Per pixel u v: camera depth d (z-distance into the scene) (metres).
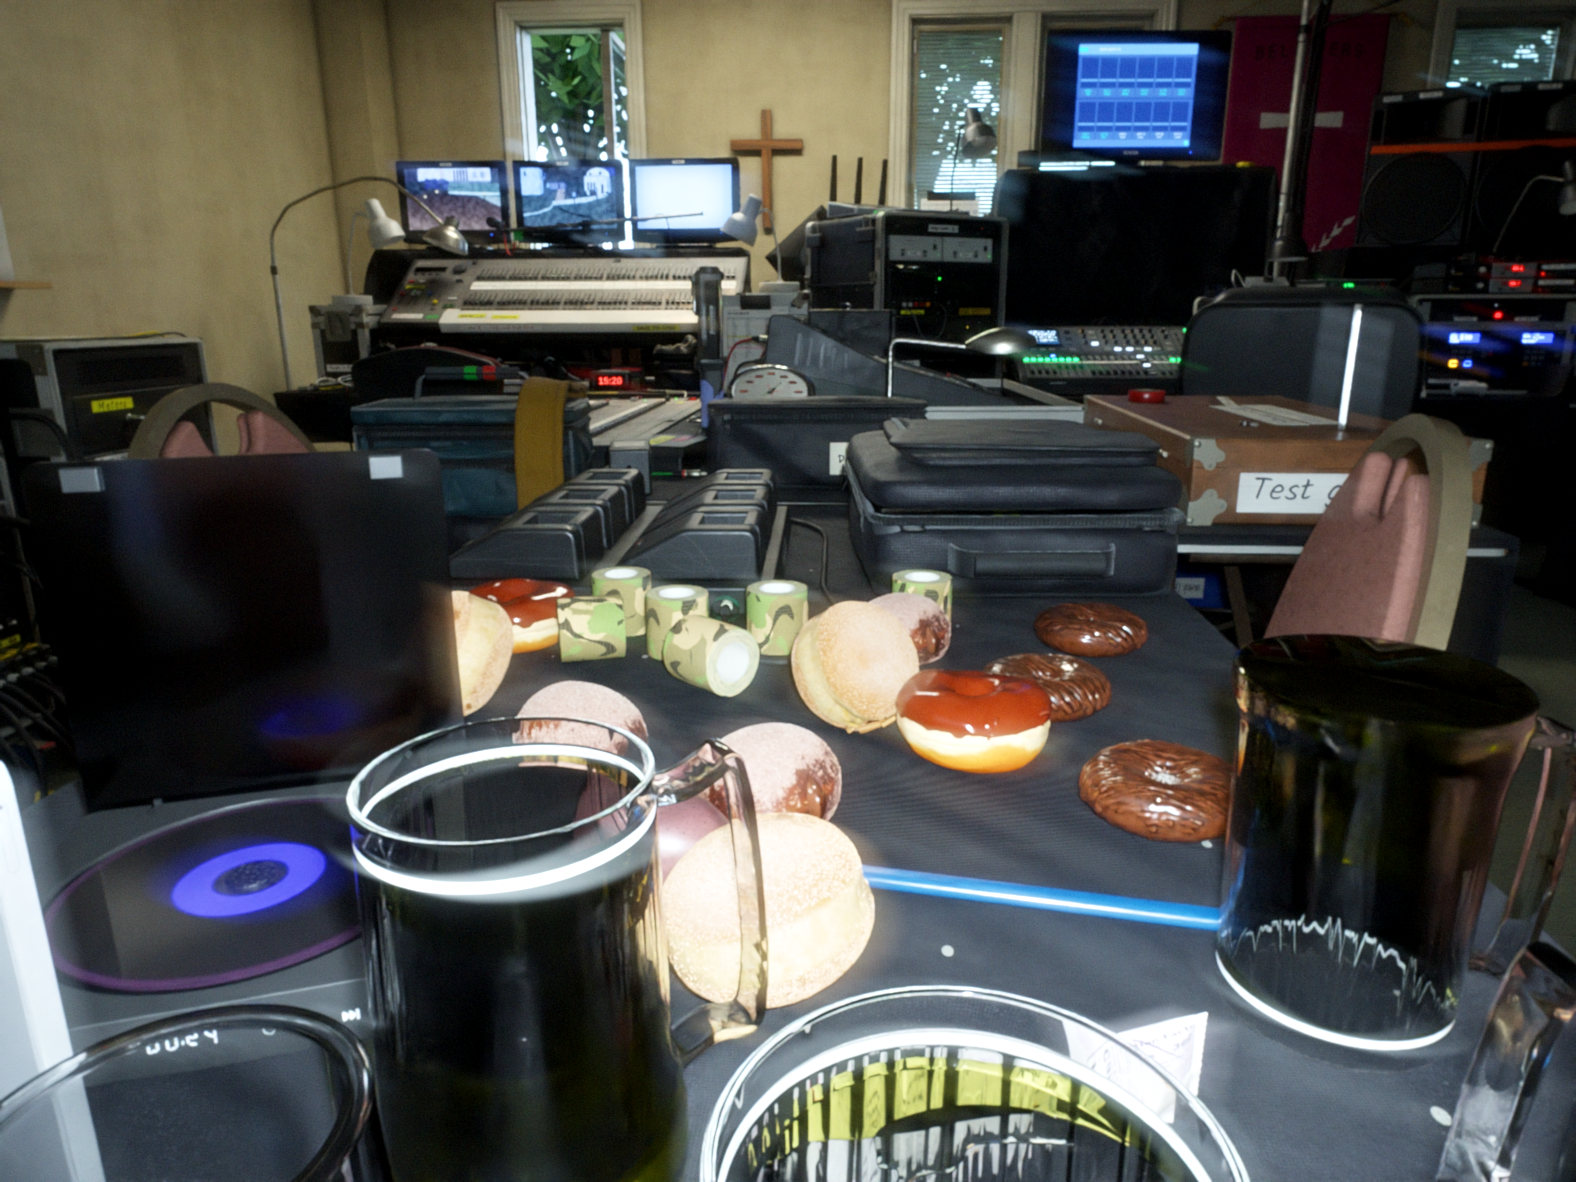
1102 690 0.700
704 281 1.920
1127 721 0.699
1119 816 0.541
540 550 0.938
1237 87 4.900
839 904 0.395
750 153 5.175
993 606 0.971
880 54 5.015
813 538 1.262
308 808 0.520
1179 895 0.492
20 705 2.028
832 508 1.452
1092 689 0.695
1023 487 0.937
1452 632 1.390
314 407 3.522
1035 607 0.968
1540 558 4.304
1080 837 0.546
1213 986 0.426
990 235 3.586
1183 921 0.463
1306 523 1.316
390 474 0.515
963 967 0.438
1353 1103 0.363
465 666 0.675
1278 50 4.847
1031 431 1.052
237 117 4.292
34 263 3.263
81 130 3.448
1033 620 0.927
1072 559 0.911
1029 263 3.931
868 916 0.412
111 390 2.371
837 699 0.657
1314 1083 0.372
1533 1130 0.351
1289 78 4.875
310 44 4.838
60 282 3.369
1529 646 3.185
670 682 0.775
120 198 3.632
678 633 0.751
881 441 1.164
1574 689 2.825
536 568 0.943
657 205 4.138
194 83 4.017
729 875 0.393
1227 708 0.722
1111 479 0.944
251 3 4.376
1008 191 3.868
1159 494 0.942
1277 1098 0.365
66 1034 0.280
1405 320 2.386
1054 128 3.892
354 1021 0.390
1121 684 0.768
